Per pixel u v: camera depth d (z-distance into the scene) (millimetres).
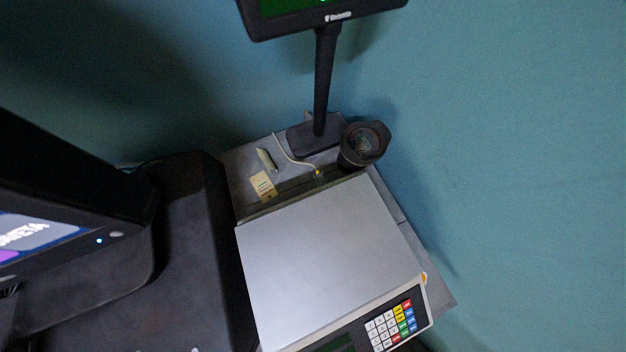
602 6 97
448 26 182
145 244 215
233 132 441
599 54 105
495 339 280
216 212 275
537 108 143
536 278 190
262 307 204
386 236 235
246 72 304
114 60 208
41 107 215
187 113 330
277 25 140
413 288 232
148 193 184
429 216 331
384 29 265
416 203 355
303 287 212
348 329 217
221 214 289
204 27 219
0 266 127
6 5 135
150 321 201
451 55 191
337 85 439
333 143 384
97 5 162
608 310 141
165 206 259
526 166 164
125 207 153
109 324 200
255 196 365
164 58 231
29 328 178
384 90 319
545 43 125
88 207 125
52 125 241
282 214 249
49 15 153
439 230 319
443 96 218
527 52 136
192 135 389
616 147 111
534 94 141
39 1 142
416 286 233
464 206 249
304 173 386
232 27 232
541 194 161
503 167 184
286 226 242
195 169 284
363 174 273
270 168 364
